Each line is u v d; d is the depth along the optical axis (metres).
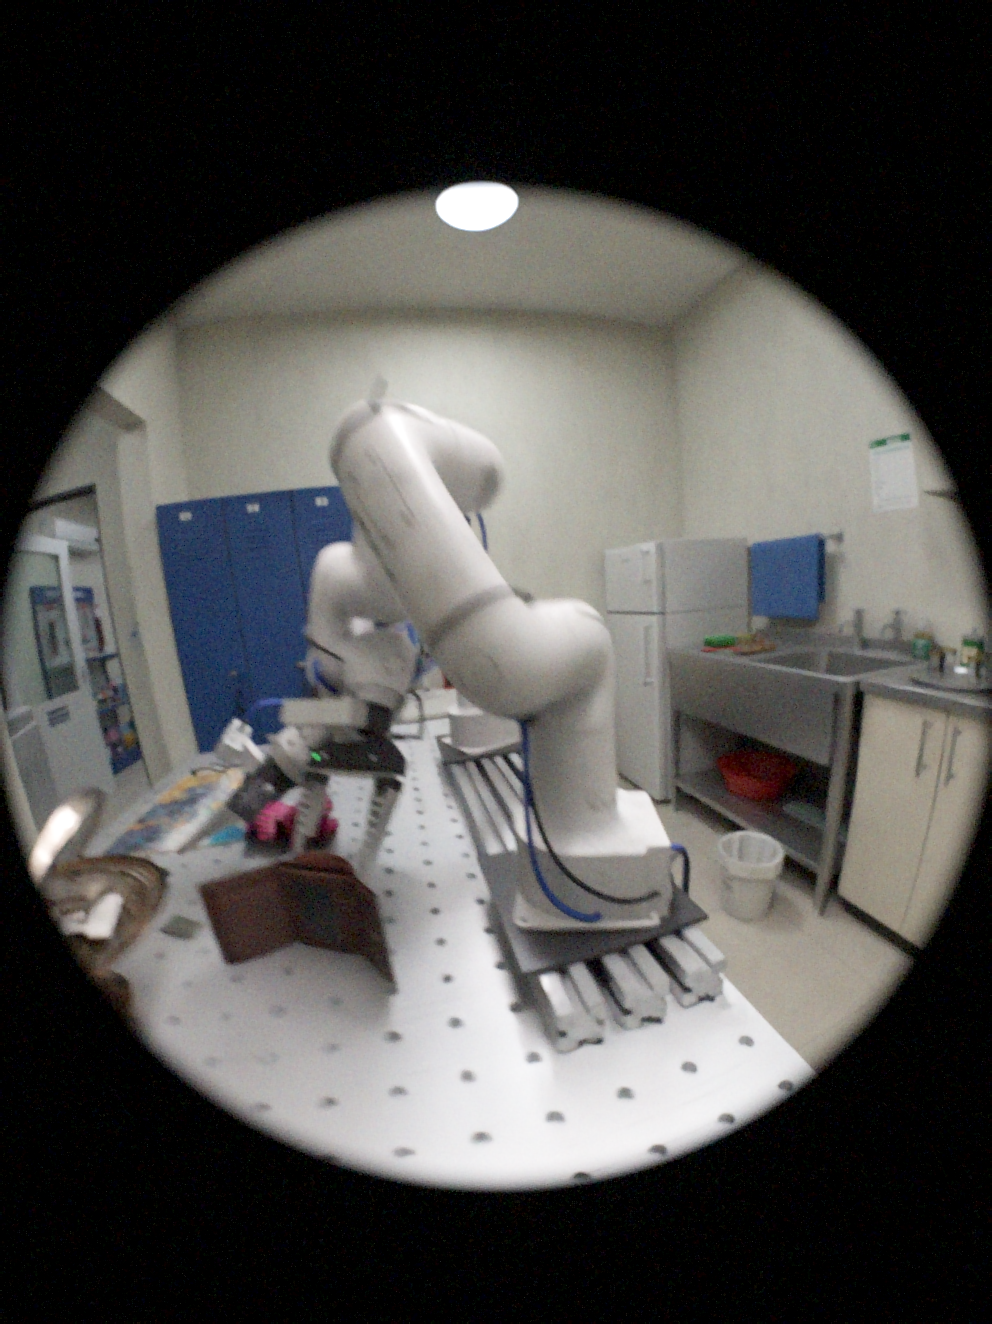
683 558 2.190
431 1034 0.329
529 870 0.394
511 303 2.244
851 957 1.236
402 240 1.654
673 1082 0.267
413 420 0.313
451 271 1.926
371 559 0.455
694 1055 0.285
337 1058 0.308
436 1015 0.347
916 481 1.360
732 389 2.176
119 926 0.364
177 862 0.608
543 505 2.563
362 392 2.228
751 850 1.616
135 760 4.072
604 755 0.374
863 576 1.680
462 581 0.276
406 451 0.290
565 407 2.488
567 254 1.843
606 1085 0.273
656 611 2.209
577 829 0.381
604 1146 0.228
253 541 1.835
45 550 2.604
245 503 1.802
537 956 0.349
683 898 0.397
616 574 2.536
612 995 0.334
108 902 0.378
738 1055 0.277
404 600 0.306
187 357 1.977
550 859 0.372
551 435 2.500
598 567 2.709
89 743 3.011
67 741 2.742
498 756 0.832
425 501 0.283
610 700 0.374
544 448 2.504
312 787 0.479
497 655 0.274
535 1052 0.307
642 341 2.515
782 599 2.006
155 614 1.843
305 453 2.221
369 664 0.497
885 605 1.602
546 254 1.840
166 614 1.855
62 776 2.622
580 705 0.365
